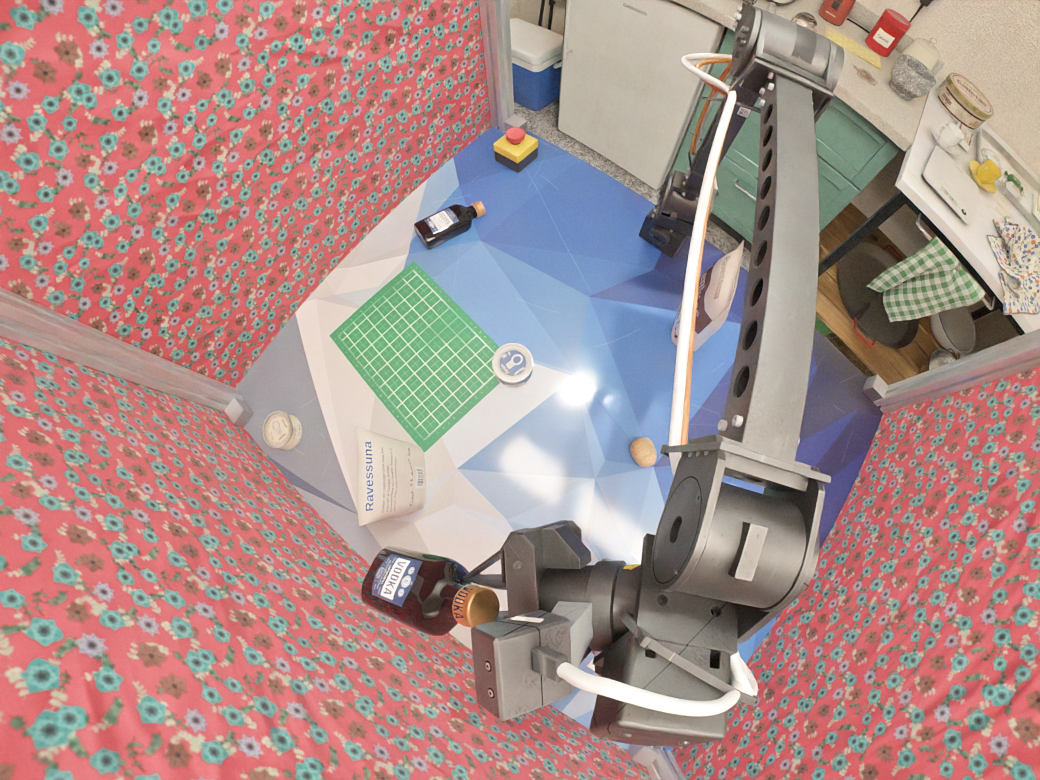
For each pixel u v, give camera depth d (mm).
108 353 381
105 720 123
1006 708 188
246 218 513
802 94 225
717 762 461
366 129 592
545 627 169
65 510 204
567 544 262
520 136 760
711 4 778
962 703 228
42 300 284
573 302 758
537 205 808
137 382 450
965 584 315
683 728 151
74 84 201
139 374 450
